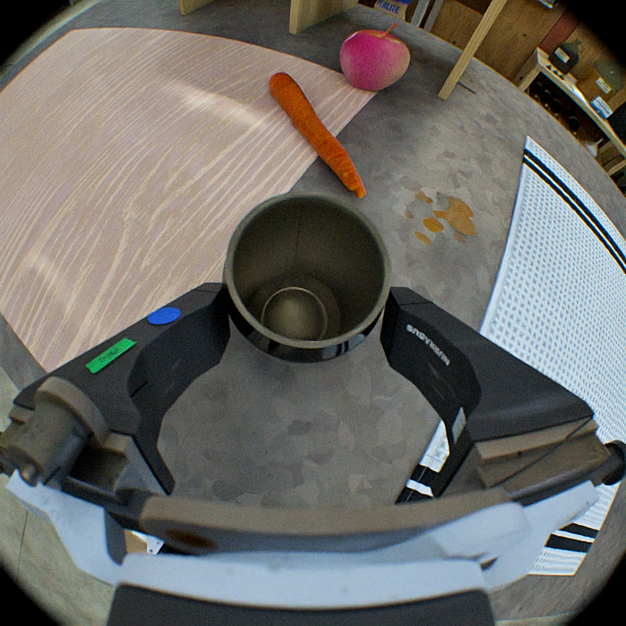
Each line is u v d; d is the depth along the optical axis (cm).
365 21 31.0
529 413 5.3
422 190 24.7
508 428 5.0
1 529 67.9
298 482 19.2
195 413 19.3
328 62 27.3
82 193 21.2
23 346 18.1
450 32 126.2
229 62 25.8
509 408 5.5
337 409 20.5
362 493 19.5
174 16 28.1
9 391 87.1
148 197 21.7
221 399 19.7
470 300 23.2
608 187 31.5
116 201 21.4
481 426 5.1
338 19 30.3
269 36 27.7
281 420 19.9
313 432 20.0
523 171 27.1
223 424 19.4
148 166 22.3
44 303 19.0
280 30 28.2
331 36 28.8
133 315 20.0
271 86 23.2
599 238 27.6
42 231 20.1
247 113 24.3
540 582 18.5
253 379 20.2
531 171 27.4
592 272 26.0
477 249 24.2
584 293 25.1
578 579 18.6
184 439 18.9
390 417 20.8
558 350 23.3
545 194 27.0
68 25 27.7
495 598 18.0
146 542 47.3
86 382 5.7
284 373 20.6
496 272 24.1
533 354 22.8
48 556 72.2
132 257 20.7
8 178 20.4
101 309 19.7
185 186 22.2
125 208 21.3
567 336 23.7
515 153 28.0
